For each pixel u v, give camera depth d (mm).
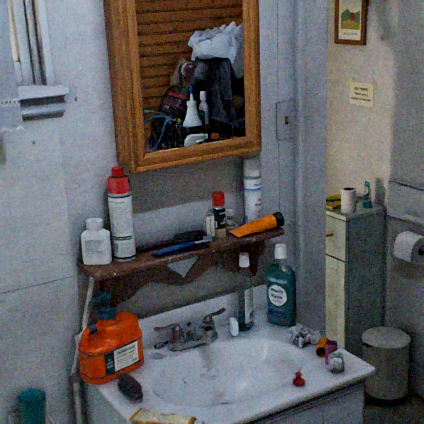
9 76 1779
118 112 1993
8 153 1909
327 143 3622
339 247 3331
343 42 3373
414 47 3055
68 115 1964
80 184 2026
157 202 2158
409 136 3163
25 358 2067
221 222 2187
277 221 2241
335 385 1993
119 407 1923
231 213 2249
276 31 2224
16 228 1966
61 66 1925
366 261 3381
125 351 2059
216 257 2285
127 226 2025
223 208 2180
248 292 2265
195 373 2186
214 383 2204
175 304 2273
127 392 1947
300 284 2471
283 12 2221
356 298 3404
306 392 1952
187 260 2239
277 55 2246
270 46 2226
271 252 2413
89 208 2055
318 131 2366
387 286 3452
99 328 2029
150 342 2234
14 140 1909
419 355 3365
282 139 2323
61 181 1997
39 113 1907
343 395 2040
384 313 3506
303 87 2283
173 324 2189
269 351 2230
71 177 2008
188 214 2220
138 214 2136
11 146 1909
